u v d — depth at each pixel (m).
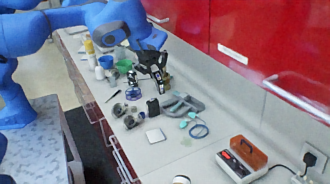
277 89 0.478
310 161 0.907
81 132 2.656
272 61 0.514
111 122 1.319
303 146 0.945
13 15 0.691
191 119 1.283
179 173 1.026
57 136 1.446
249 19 0.533
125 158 1.305
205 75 1.405
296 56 0.462
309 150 0.927
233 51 0.609
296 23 0.442
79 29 2.491
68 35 2.390
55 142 1.408
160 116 1.323
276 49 0.496
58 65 3.959
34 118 1.588
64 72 3.757
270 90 0.544
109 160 2.156
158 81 0.969
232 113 1.288
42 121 1.568
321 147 0.890
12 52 0.690
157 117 1.319
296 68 0.470
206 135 1.184
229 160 0.993
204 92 1.462
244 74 0.601
